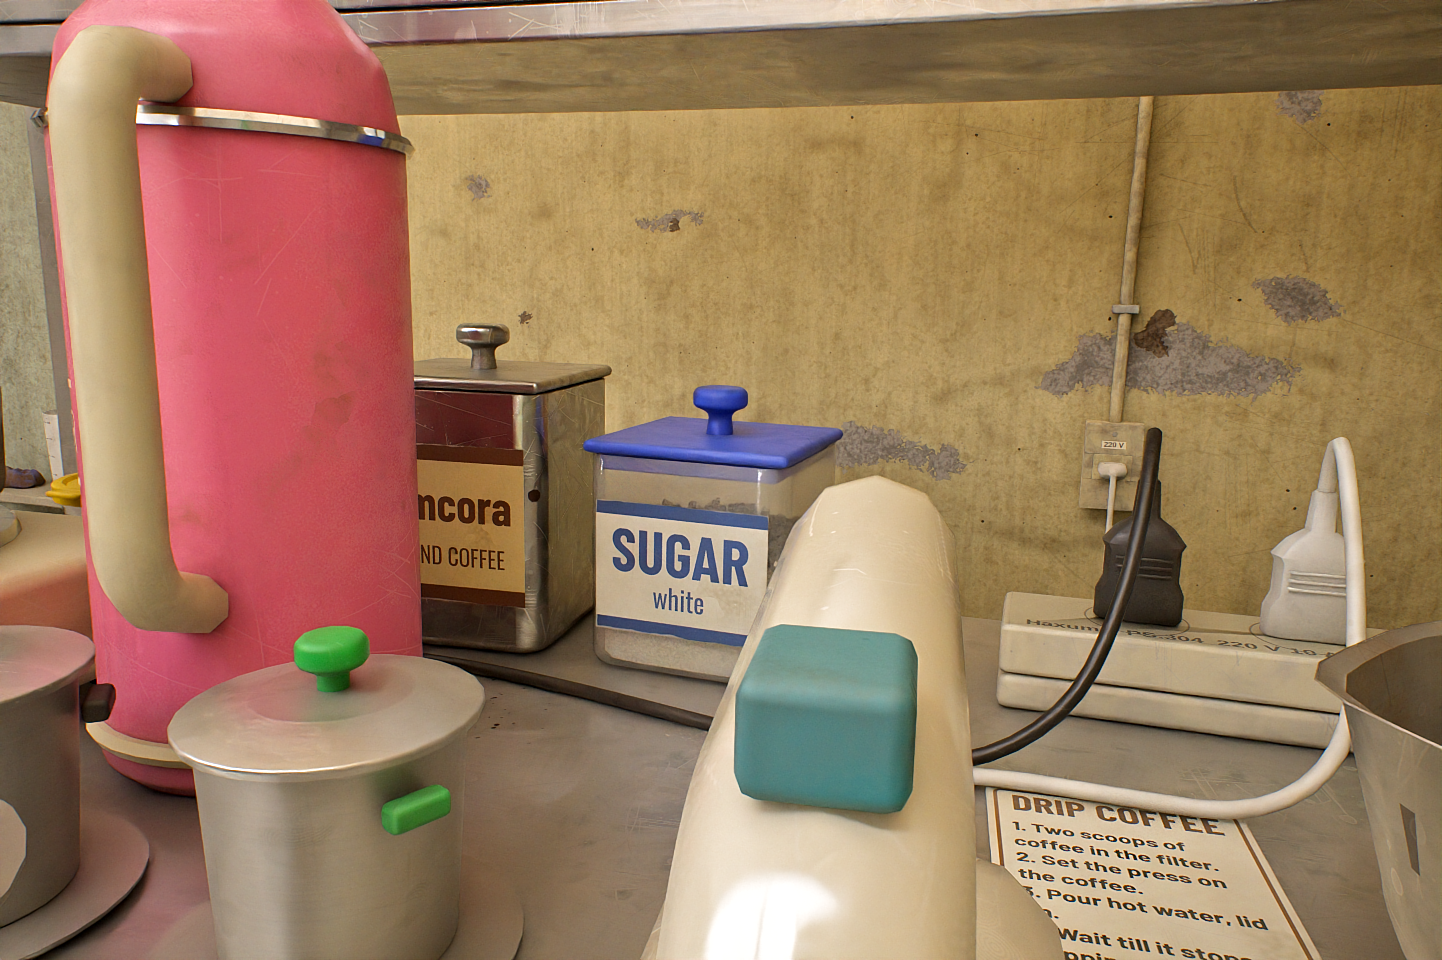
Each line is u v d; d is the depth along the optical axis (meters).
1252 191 1.354
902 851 0.083
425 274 1.723
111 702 0.311
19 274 1.968
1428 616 1.378
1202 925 0.309
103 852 0.329
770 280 1.556
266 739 0.251
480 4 0.419
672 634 0.481
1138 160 1.370
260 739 0.251
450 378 0.491
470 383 0.488
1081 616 0.466
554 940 0.296
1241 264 1.371
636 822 0.359
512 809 0.366
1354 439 1.368
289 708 0.263
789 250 1.540
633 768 0.398
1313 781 0.367
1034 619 0.461
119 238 0.287
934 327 1.498
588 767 0.398
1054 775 0.401
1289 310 1.364
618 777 0.390
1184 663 0.436
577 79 0.494
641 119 1.573
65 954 0.288
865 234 1.504
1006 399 1.485
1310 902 0.324
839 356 1.545
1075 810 0.372
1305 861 0.347
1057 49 0.410
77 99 0.278
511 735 0.424
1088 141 1.400
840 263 1.522
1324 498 0.432
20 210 1.942
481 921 0.297
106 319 0.288
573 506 0.535
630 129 1.580
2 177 1.941
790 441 0.488
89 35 0.287
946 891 0.084
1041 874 0.333
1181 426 1.425
